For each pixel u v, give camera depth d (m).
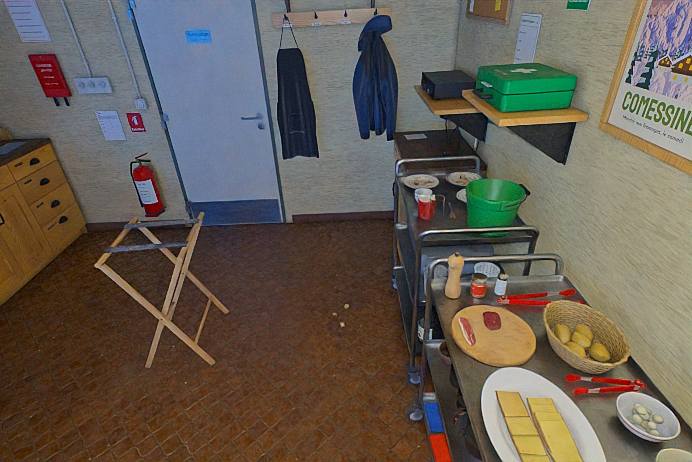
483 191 1.820
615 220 1.265
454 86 2.360
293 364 2.285
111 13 2.859
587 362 1.087
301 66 2.929
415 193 1.994
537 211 1.773
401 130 3.274
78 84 3.058
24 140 3.277
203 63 3.015
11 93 3.148
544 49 1.668
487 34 2.313
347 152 3.372
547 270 1.706
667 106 1.049
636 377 1.118
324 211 3.666
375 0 2.805
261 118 3.215
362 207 3.644
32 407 2.147
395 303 2.685
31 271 3.160
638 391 1.081
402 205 2.698
